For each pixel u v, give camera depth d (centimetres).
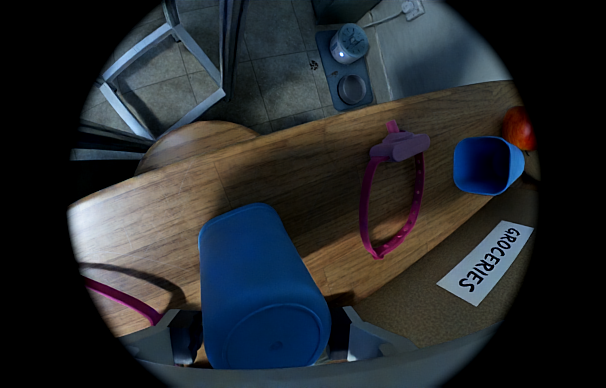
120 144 47.1
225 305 6.7
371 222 20.5
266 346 7.0
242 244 10.1
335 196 18.6
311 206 17.9
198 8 83.6
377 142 19.4
